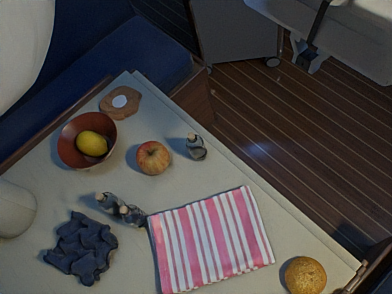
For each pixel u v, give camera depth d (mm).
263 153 1550
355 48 331
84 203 795
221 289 666
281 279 654
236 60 1676
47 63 1288
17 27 92
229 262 670
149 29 1337
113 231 754
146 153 755
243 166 789
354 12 306
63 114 887
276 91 1670
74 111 903
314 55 403
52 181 835
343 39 335
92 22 1307
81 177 825
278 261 668
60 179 833
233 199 716
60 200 810
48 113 1263
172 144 817
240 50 1609
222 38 1533
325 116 1570
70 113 898
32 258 763
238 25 1462
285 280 639
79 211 789
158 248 701
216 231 702
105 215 773
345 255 674
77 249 711
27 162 872
